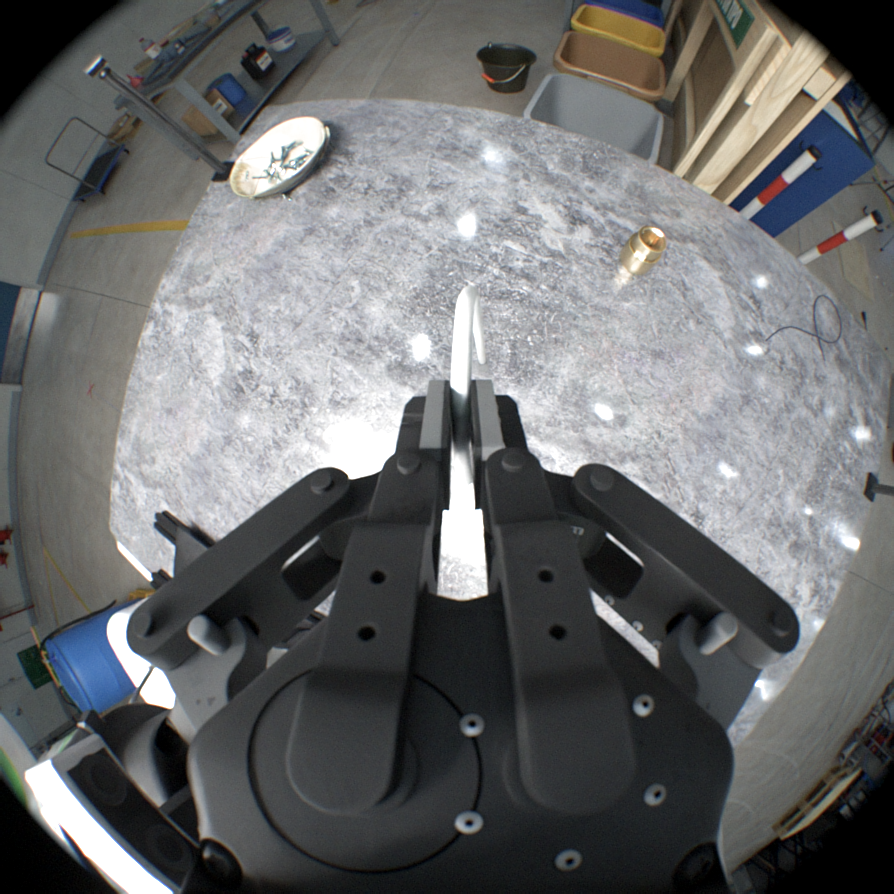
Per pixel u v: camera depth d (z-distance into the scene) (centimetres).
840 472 43.0
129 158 166.7
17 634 187.6
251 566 5.5
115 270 165.4
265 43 142.7
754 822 111.3
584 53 71.0
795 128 25.1
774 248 43.1
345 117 53.8
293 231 56.3
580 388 51.2
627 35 66.7
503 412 9.9
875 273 90.3
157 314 62.0
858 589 105.3
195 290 60.0
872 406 39.9
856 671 100.8
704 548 5.2
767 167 59.3
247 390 58.7
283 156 54.6
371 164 53.6
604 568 7.3
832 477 43.5
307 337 56.6
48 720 194.2
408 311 54.1
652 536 5.6
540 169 49.6
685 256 47.0
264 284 57.5
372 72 133.0
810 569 44.9
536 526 5.5
